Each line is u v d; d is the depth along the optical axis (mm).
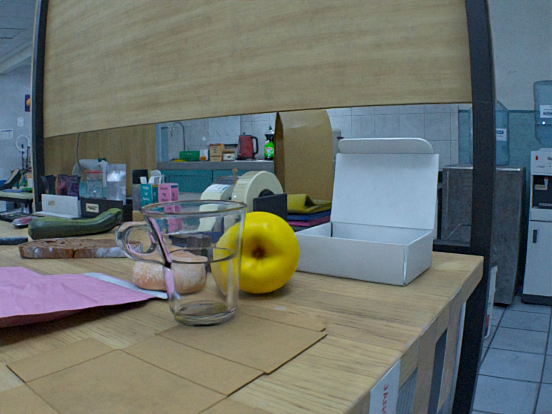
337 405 227
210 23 860
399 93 662
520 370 1713
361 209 550
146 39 976
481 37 550
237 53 830
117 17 1034
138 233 750
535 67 2672
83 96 1149
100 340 310
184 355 287
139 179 1123
